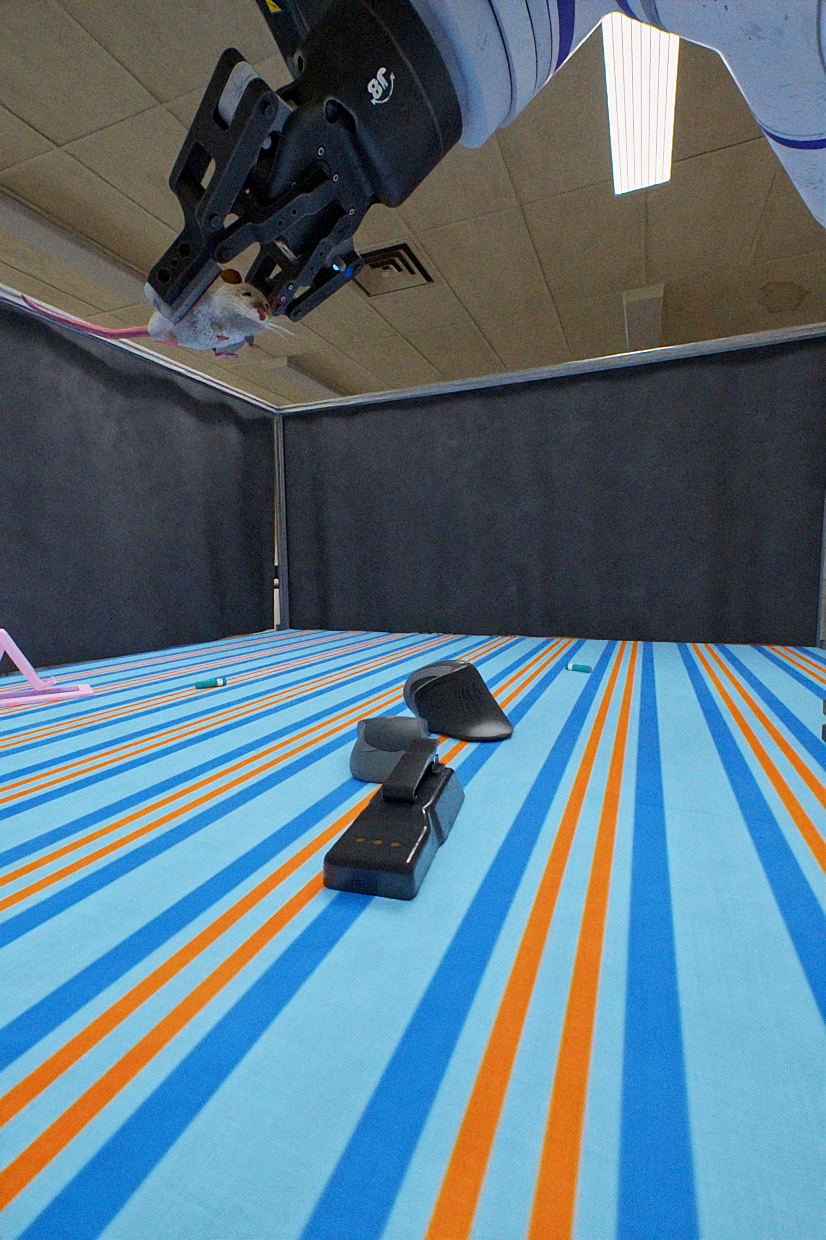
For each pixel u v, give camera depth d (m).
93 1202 0.153
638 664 0.967
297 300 0.347
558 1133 0.168
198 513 1.335
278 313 0.338
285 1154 0.163
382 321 4.374
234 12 1.999
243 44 2.114
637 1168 0.159
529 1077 0.186
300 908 0.278
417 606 1.497
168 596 1.277
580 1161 0.161
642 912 0.273
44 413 0.994
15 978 0.236
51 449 1.007
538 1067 0.190
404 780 0.350
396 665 0.986
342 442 1.538
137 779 0.456
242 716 0.650
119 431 1.150
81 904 0.286
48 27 2.060
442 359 5.170
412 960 0.241
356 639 1.372
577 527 1.319
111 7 1.987
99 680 0.885
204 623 1.355
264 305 0.283
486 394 1.378
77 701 0.741
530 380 1.310
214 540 1.412
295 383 5.533
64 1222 0.149
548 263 3.592
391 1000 0.219
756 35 0.213
